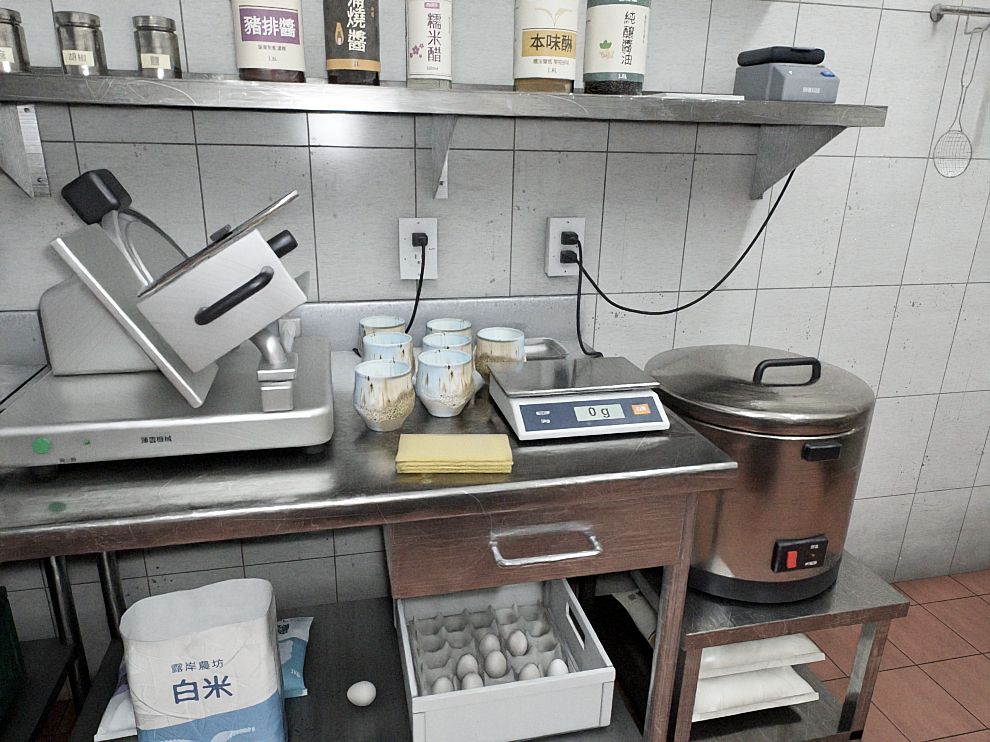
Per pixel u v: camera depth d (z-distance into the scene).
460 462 0.900
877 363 1.753
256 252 0.819
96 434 0.853
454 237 1.406
